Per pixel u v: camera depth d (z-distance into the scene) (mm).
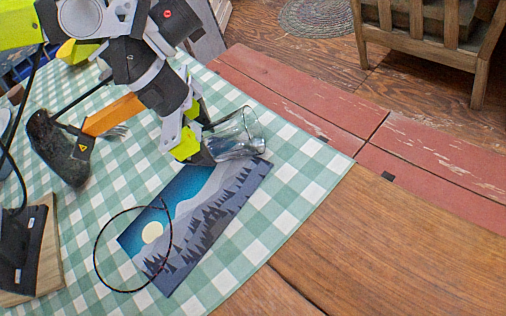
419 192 592
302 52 1934
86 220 341
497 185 547
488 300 191
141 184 397
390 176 643
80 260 280
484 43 1062
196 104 355
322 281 254
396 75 1569
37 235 287
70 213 351
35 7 220
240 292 253
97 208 361
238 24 2455
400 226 289
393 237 280
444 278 227
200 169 405
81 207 362
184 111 338
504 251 228
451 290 214
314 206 332
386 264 256
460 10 1210
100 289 246
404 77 1542
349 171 366
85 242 307
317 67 1774
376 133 759
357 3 1451
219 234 315
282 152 413
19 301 179
